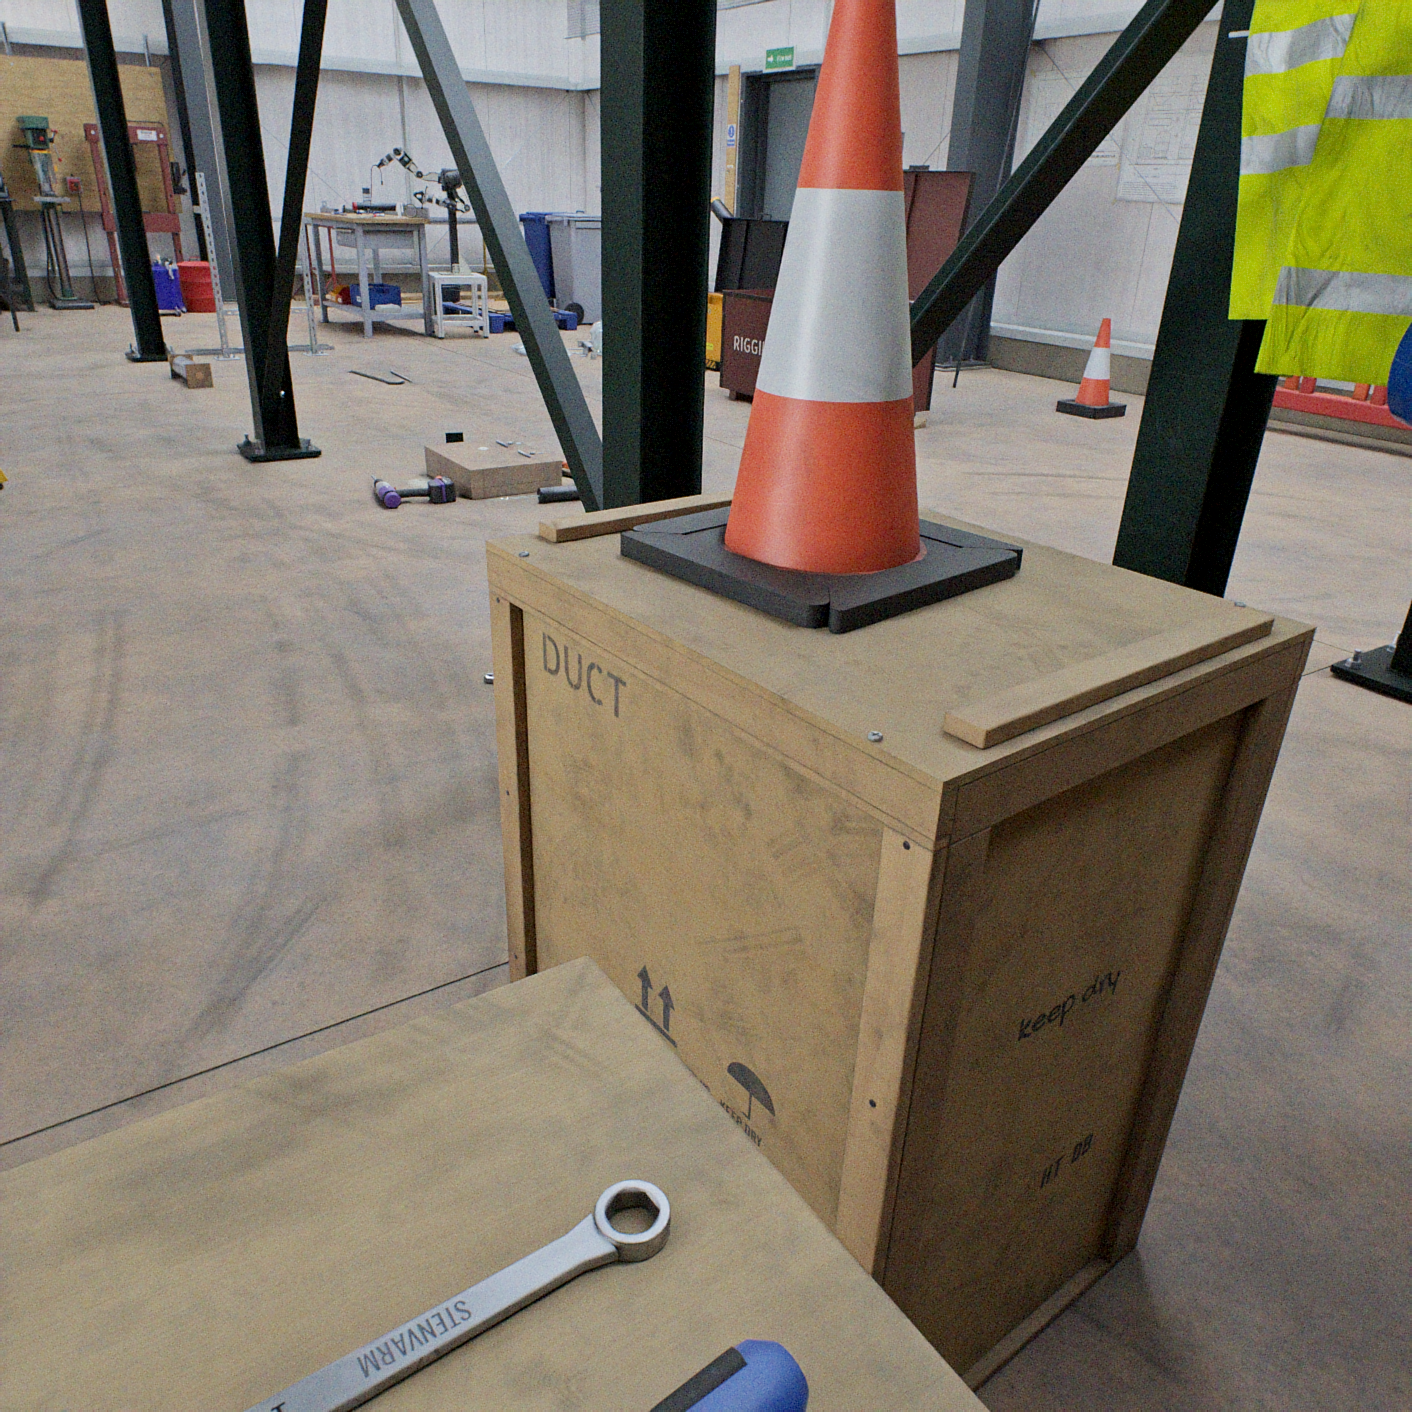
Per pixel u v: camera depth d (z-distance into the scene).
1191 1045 1.171
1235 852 1.047
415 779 2.288
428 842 2.071
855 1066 0.838
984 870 0.796
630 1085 0.449
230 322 9.352
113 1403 0.327
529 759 1.211
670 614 0.950
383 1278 0.367
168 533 3.803
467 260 12.485
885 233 0.933
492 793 2.245
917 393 6.096
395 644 2.953
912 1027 0.781
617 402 2.178
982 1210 1.021
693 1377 0.305
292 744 2.413
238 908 1.866
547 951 1.298
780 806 0.862
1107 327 6.320
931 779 0.700
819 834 0.831
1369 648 3.150
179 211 10.547
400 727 2.504
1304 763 2.480
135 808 2.150
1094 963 0.976
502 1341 0.348
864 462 0.981
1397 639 3.026
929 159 8.552
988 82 7.420
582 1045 0.469
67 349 7.649
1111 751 0.817
